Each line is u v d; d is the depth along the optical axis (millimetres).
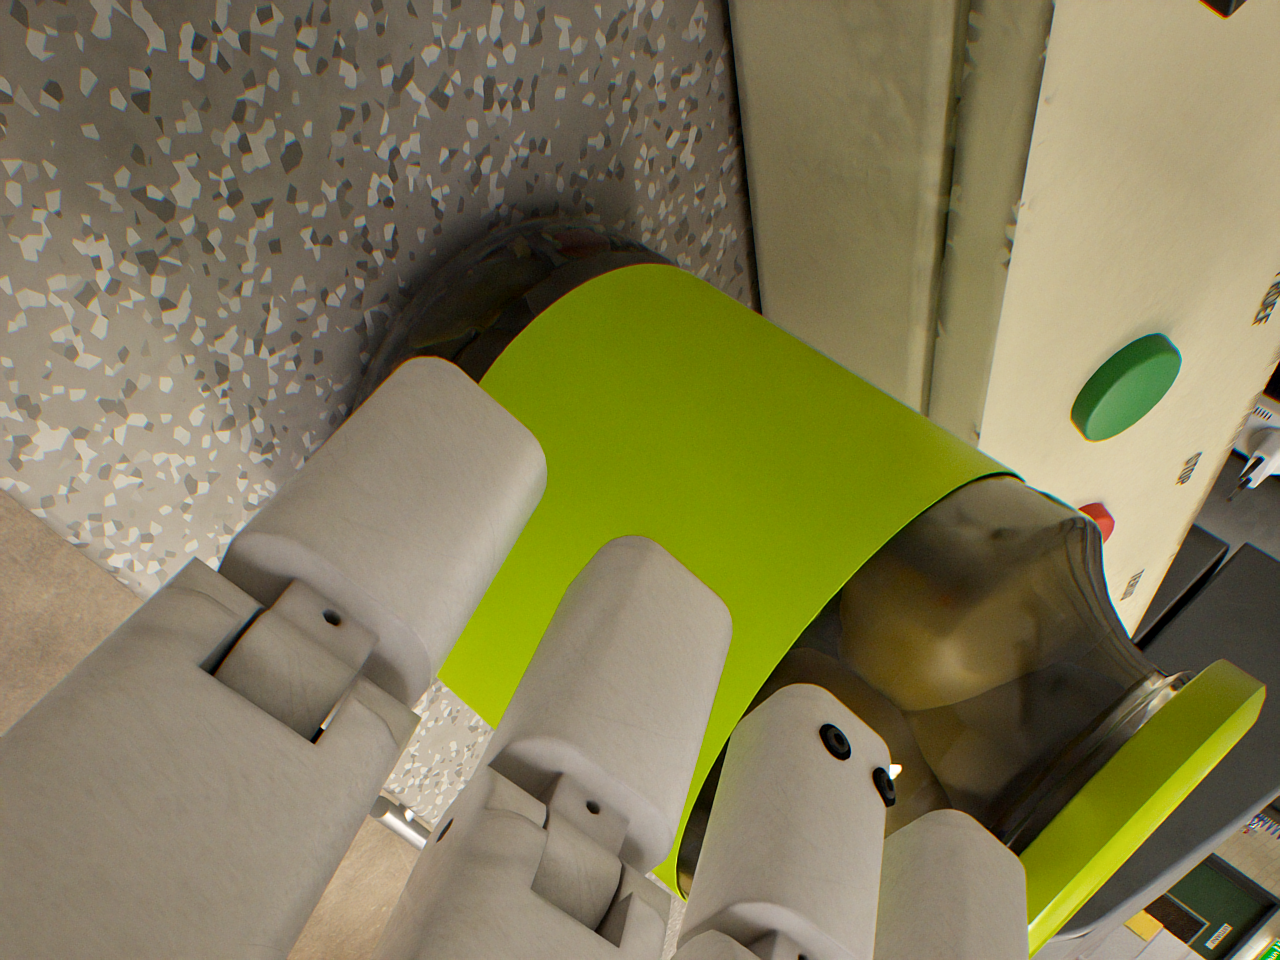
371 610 59
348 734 51
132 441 167
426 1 153
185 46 135
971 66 159
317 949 2046
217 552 193
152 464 172
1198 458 281
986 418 222
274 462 188
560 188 192
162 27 132
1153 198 184
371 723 53
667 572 78
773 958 70
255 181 153
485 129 173
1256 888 7945
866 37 169
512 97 173
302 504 58
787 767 79
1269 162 189
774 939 72
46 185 135
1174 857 426
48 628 1147
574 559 163
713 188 219
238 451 182
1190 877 8235
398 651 60
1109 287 201
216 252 156
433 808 311
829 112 187
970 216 182
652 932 59
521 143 180
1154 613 451
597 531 160
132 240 147
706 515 153
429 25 155
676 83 194
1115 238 189
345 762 50
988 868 91
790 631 147
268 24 140
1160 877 427
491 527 68
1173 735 137
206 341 164
